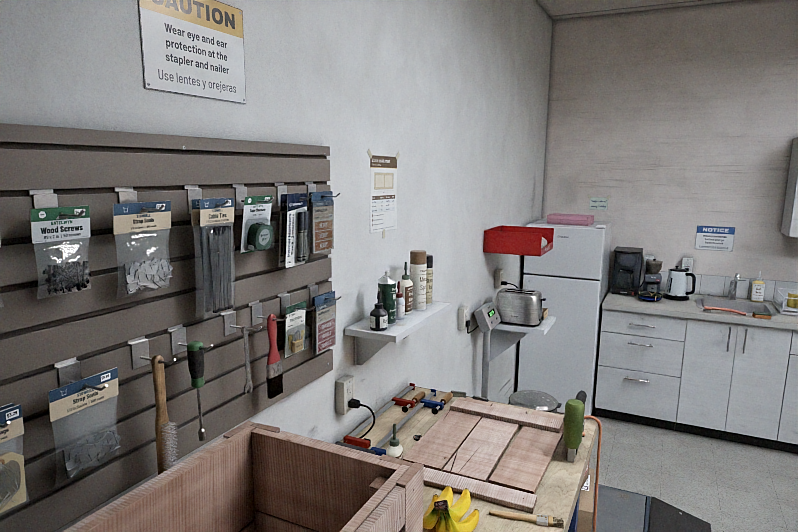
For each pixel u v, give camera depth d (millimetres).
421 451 1854
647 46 4182
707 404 3822
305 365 1690
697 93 4092
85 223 970
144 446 1180
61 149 974
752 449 3762
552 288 4078
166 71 1168
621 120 4341
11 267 905
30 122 935
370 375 2137
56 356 986
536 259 4094
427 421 2117
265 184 1470
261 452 1167
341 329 1912
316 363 1744
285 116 1538
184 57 1207
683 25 4061
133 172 1093
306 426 1770
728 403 3764
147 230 1087
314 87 1647
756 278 4120
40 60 941
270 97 1475
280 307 1554
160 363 1123
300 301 1637
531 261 4112
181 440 1268
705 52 4029
